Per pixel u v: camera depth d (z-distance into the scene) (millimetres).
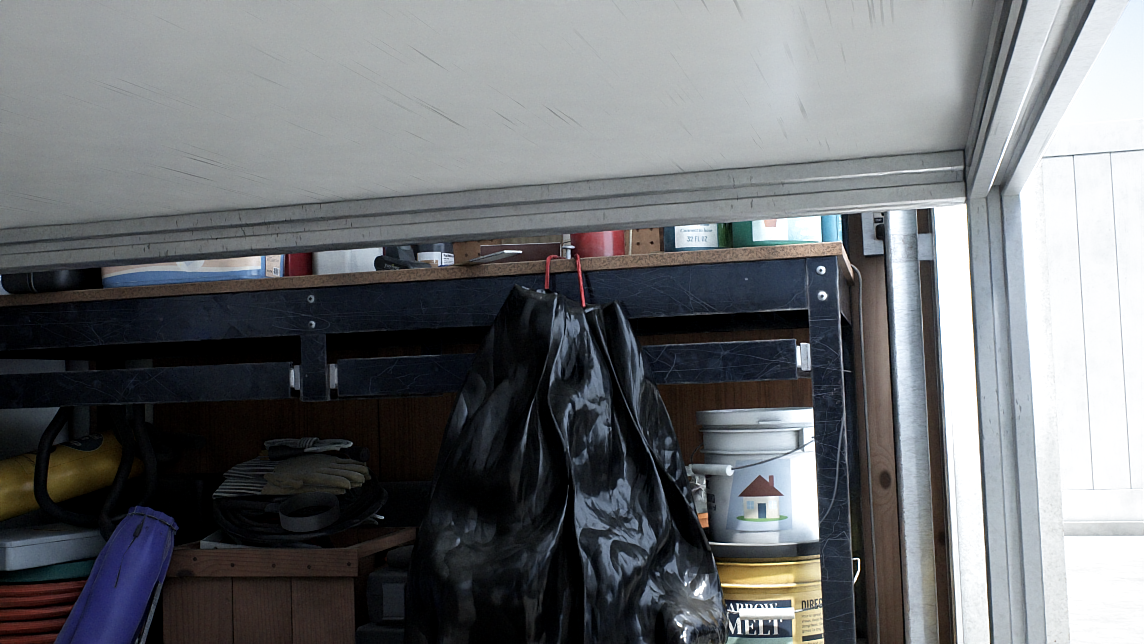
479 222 972
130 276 1862
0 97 635
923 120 774
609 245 1724
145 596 1875
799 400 2207
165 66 588
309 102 670
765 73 643
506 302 1623
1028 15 432
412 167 871
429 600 1488
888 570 2151
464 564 1488
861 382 2177
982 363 866
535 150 826
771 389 2220
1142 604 3789
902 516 1908
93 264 1080
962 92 702
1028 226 1873
